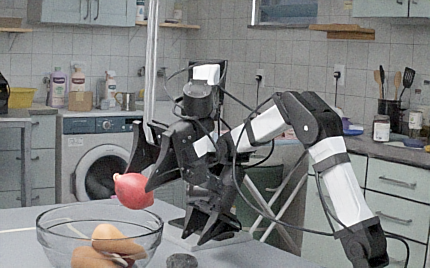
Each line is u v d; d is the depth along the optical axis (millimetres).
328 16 3298
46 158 3378
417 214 2199
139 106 3871
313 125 1152
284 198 3666
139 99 4315
